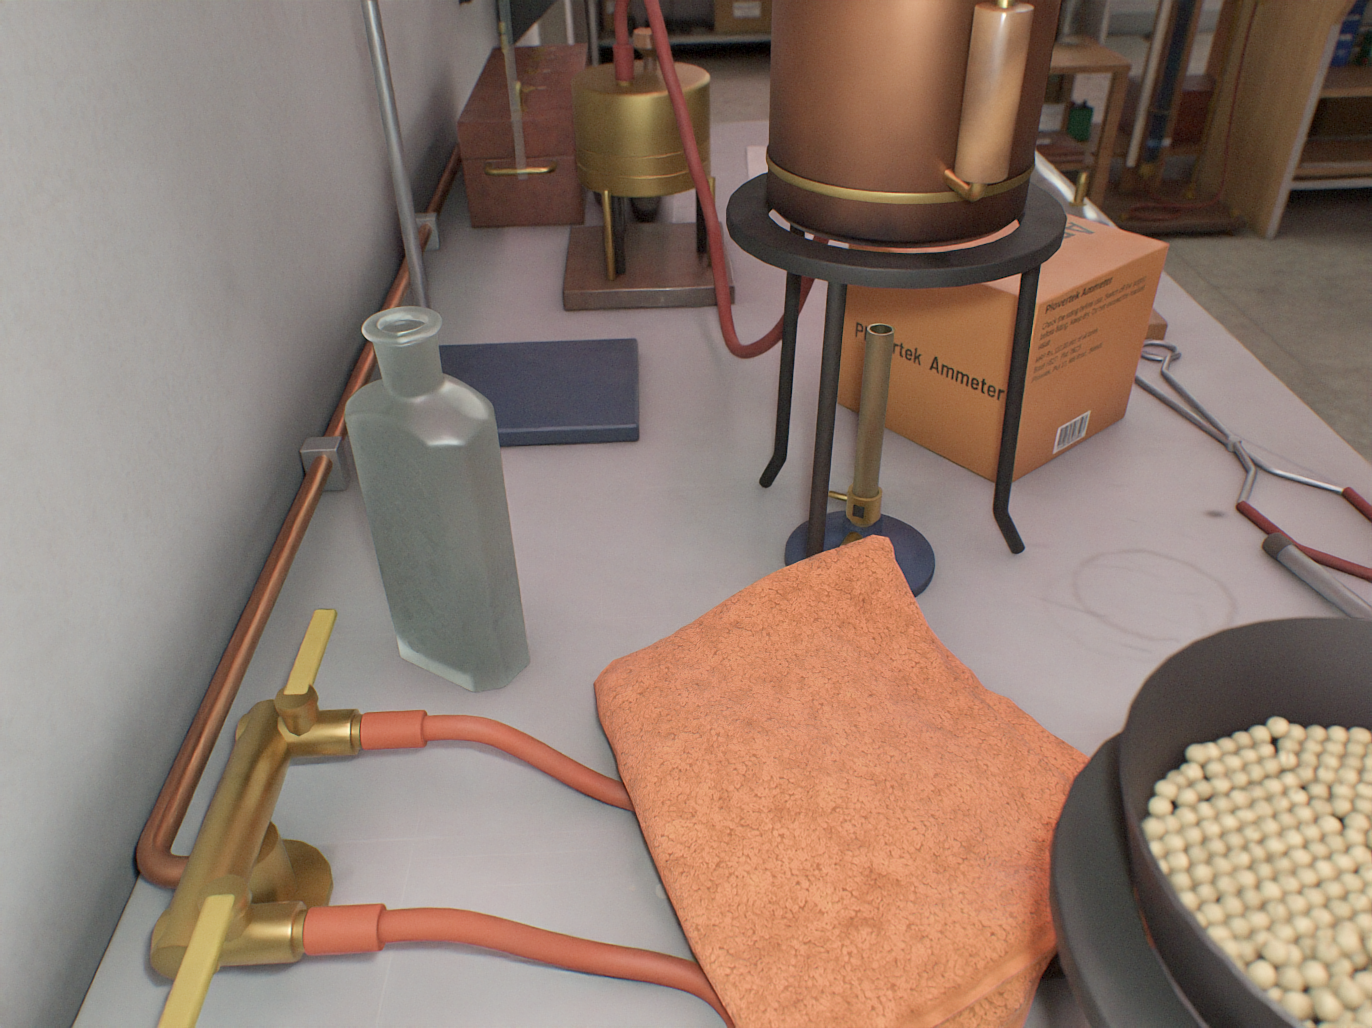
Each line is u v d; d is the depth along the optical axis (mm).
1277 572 570
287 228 680
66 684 409
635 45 825
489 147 981
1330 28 2709
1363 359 2422
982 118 363
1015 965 349
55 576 404
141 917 413
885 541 497
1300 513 614
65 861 404
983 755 431
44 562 398
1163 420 703
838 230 429
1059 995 379
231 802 387
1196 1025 216
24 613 384
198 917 349
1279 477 645
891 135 400
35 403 396
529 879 423
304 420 697
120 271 464
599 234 956
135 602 465
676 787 405
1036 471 656
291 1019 377
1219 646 261
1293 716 273
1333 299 2689
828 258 422
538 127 973
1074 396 646
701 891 378
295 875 421
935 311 630
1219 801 252
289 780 467
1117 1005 219
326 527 623
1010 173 421
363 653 533
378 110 926
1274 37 2948
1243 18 3095
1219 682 264
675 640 477
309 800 458
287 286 675
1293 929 226
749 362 784
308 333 713
